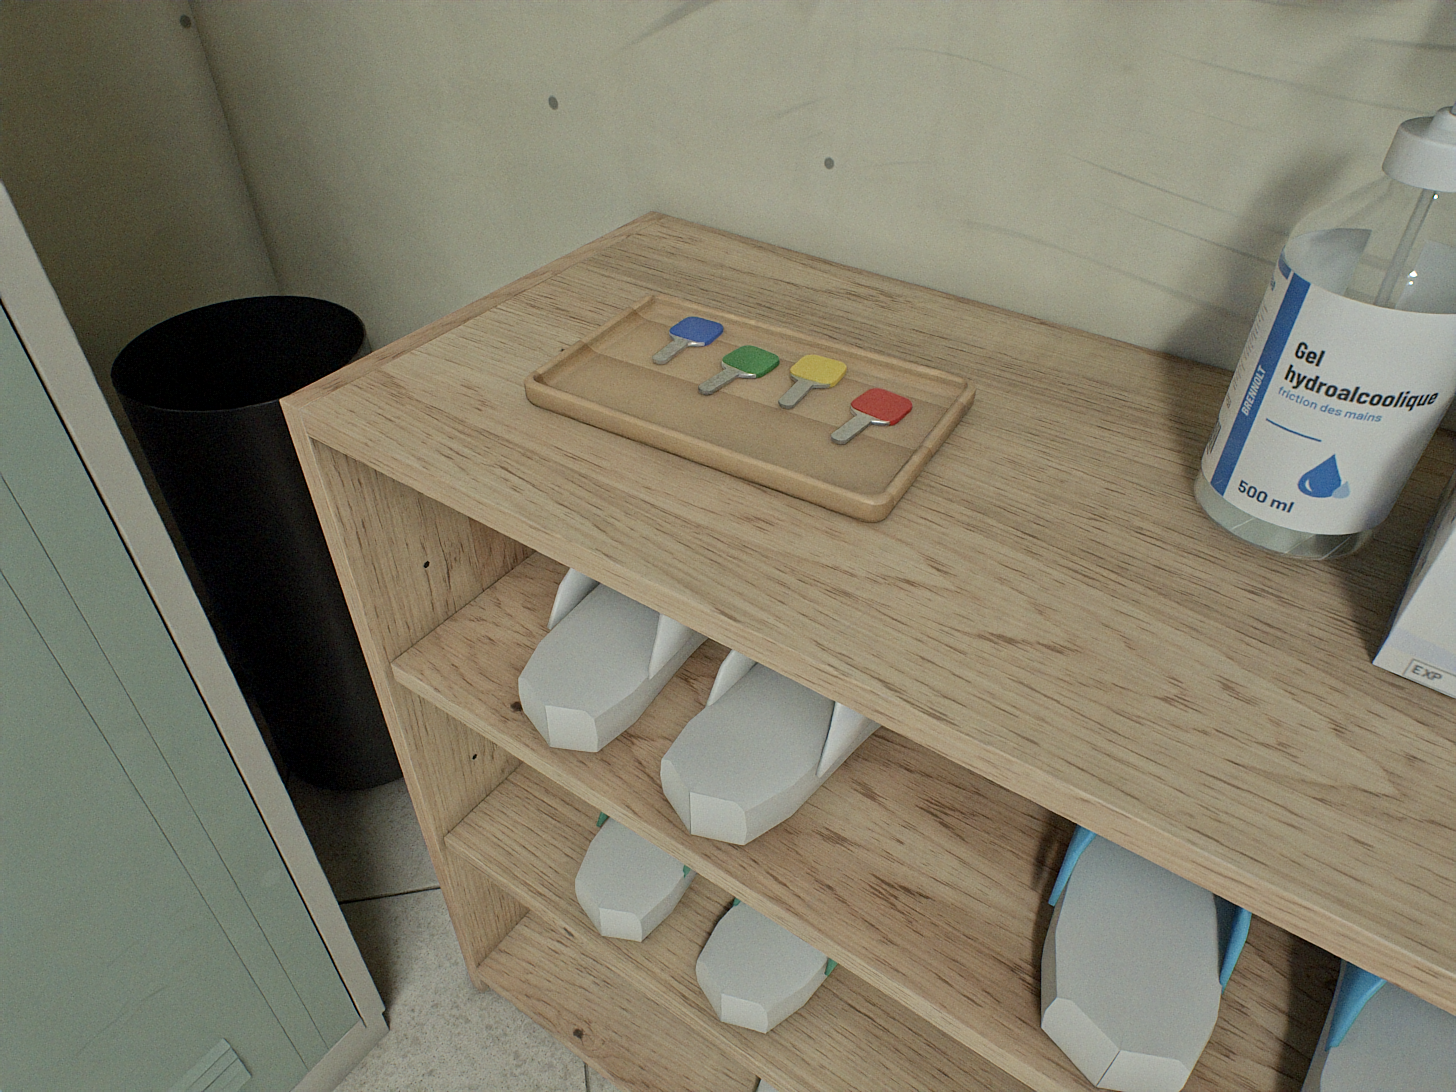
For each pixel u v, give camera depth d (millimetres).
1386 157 346
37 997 550
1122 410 501
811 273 625
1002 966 477
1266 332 382
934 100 549
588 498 446
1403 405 361
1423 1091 402
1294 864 304
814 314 582
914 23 534
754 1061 628
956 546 420
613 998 852
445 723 704
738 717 550
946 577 405
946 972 475
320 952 739
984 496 447
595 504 443
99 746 523
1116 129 503
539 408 505
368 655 628
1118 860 484
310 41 826
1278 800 322
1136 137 500
